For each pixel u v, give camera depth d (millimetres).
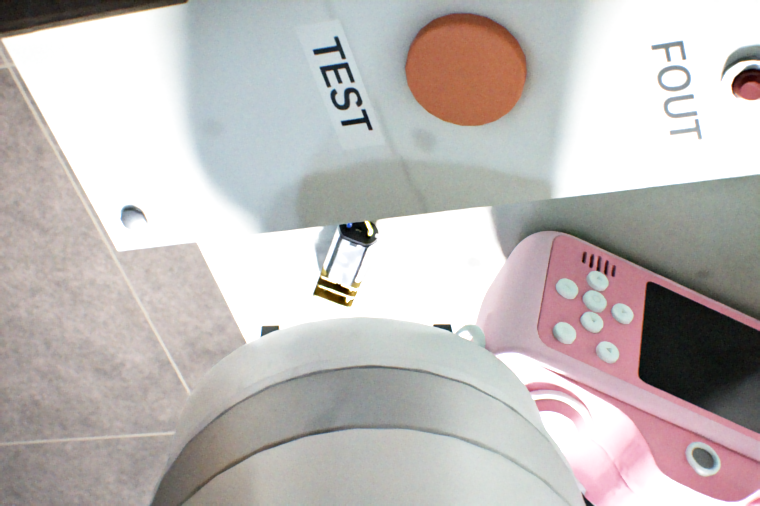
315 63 242
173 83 253
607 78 232
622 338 329
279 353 246
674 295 349
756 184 334
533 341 315
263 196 267
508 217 357
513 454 194
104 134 265
